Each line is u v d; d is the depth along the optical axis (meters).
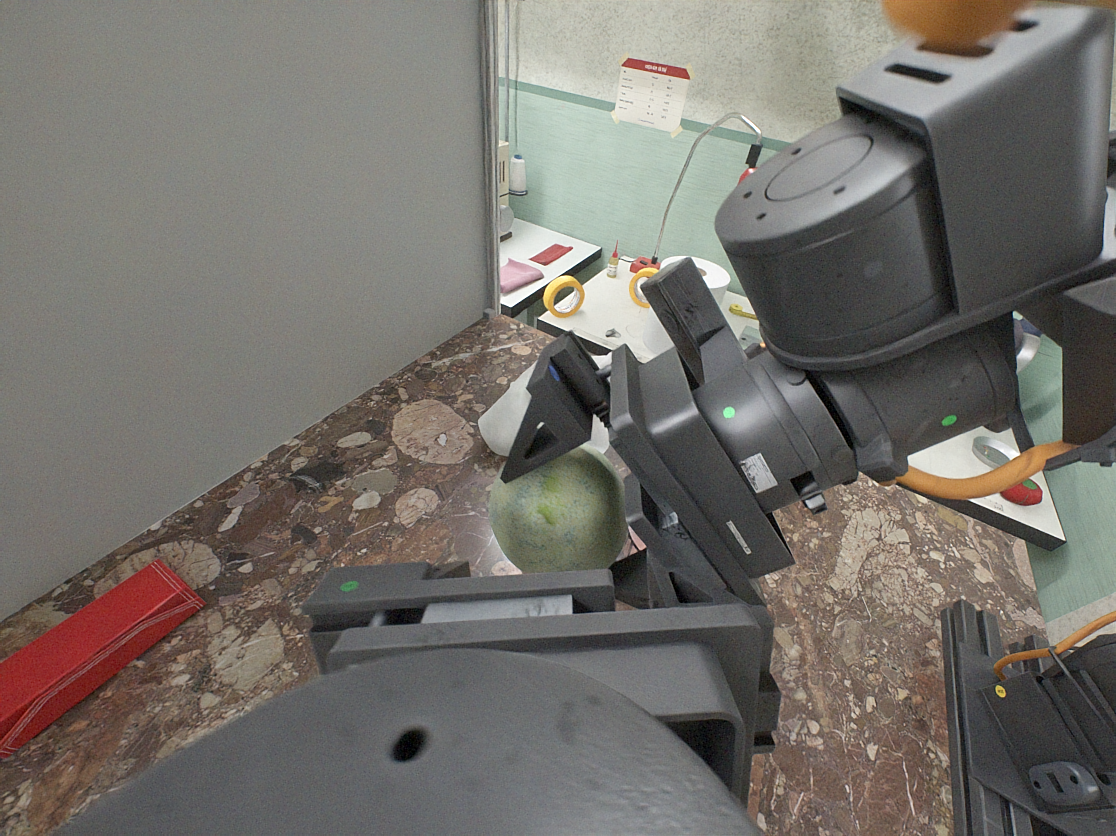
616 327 1.186
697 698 0.090
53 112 0.338
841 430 0.175
